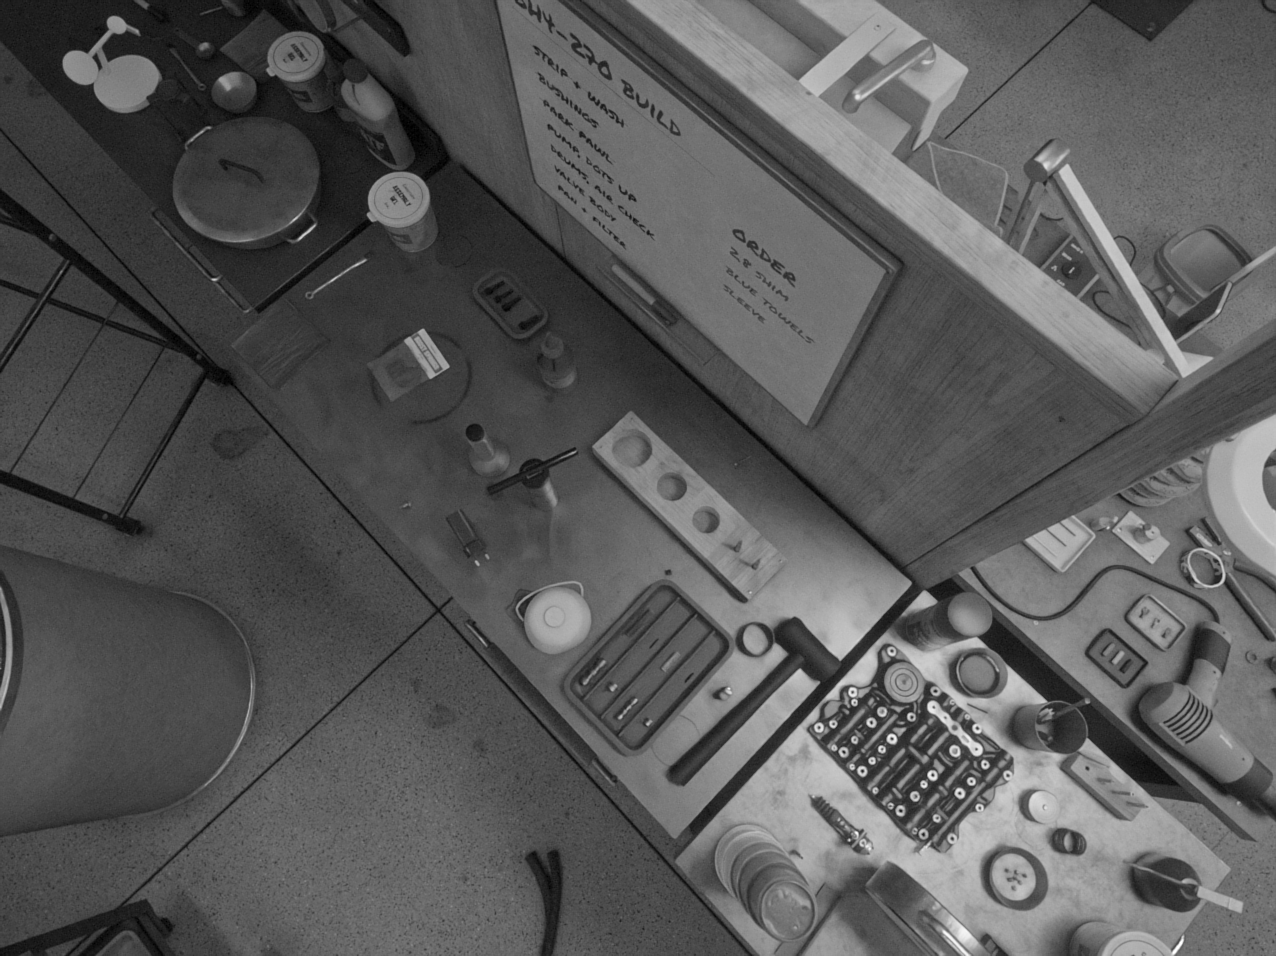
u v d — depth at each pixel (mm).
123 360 2540
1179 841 1288
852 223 845
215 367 2401
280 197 1595
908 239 800
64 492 2422
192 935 2085
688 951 2056
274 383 1524
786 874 984
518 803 2160
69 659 1546
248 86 1743
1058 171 801
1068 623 1385
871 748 1312
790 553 1426
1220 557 1399
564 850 2126
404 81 1588
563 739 1666
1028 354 791
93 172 2735
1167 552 1417
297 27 1791
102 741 1658
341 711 2233
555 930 2054
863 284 887
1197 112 2734
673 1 866
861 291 899
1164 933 1253
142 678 1760
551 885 2079
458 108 1472
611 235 1316
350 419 1510
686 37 853
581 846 2128
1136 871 1267
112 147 1710
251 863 2130
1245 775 1254
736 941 2063
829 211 849
